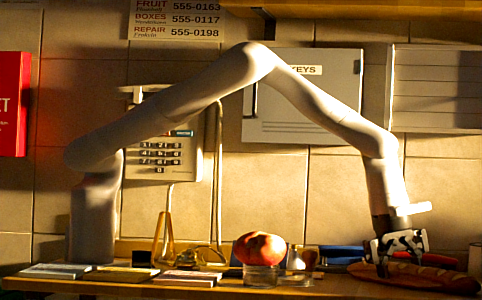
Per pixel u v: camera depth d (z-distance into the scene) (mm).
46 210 2552
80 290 2076
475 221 2413
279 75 2169
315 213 2463
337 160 2456
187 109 2179
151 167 2452
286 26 2471
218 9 2489
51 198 2550
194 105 2171
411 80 2424
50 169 2550
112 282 2096
